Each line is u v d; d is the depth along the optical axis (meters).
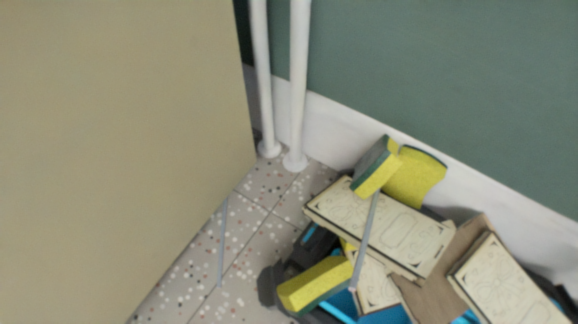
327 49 0.362
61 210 0.191
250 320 0.411
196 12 0.213
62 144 0.170
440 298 0.325
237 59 0.293
